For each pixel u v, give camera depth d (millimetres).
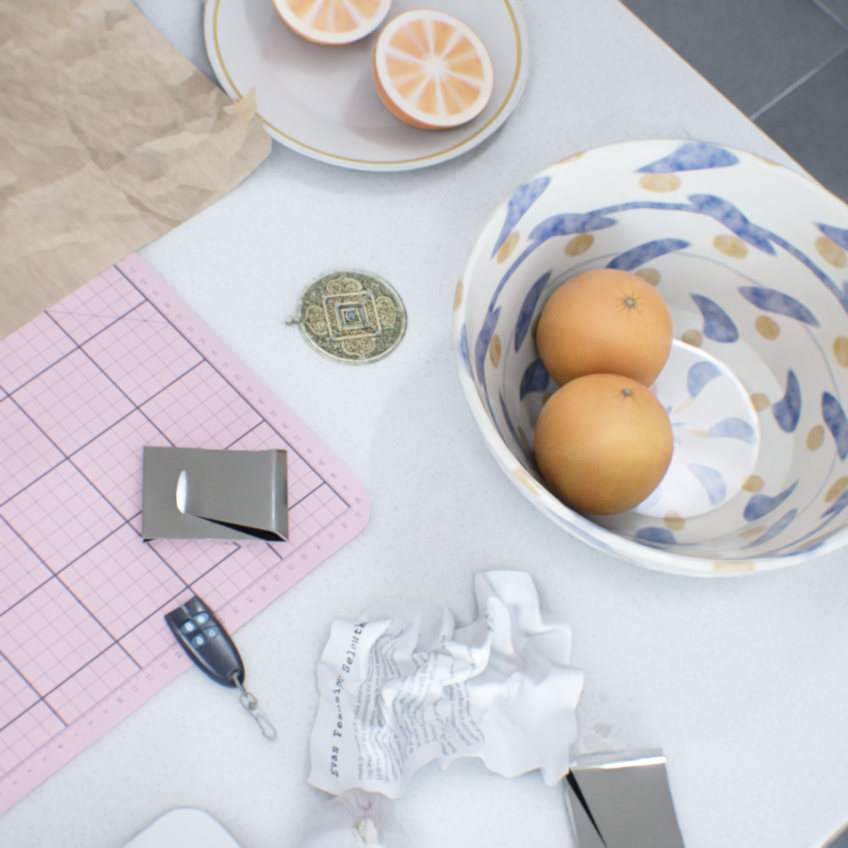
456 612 1355
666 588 1382
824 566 1404
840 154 2704
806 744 1349
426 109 1470
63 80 1482
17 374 1380
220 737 1299
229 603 1333
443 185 1490
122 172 1457
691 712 1348
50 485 1350
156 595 1329
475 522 1384
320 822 1246
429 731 1294
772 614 1385
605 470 1324
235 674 1310
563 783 1317
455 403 1418
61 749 1279
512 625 1353
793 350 1435
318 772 1287
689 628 1372
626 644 1362
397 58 1473
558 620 1349
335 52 1517
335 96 1501
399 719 1309
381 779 1298
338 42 1492
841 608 1393
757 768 1338
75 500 1348
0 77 1474
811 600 1393
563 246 1414
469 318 1343
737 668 1365
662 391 1433
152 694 1301
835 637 1384
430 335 1438
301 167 1480
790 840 1321
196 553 1344
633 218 1426
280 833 1279
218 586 1337
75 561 1331
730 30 2764
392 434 1402
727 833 1317
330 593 1349
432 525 1378
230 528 1346
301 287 1440
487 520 1385
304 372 1413
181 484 1353
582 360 1371
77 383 1383
